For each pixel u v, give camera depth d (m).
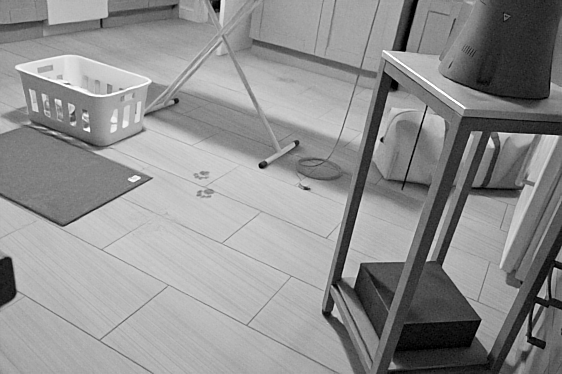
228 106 3.199
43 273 1.645
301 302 1.699
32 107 2.570
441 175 1.007
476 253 2.116
